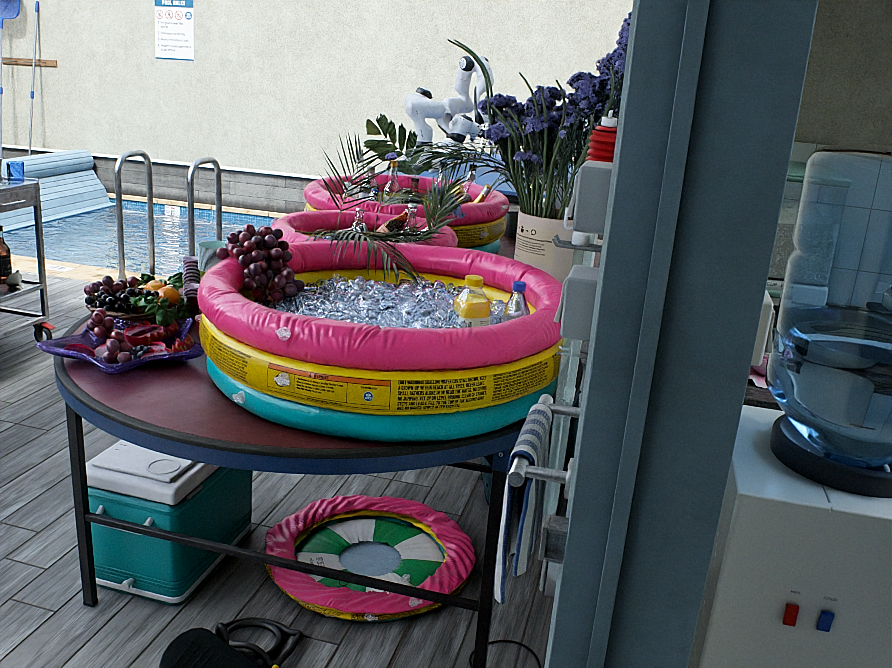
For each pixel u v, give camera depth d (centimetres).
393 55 697.8
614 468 81.2
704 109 69.7
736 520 104.8
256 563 243.9
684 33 67.4
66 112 793.3
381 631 218.9
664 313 75.6
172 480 212.7
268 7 713.0
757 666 110.0
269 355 157.9
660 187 72.5
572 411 108.8
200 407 169.1
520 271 206.5
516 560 98.1
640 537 82.6
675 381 77.1
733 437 77.2
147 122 774.1
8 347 394.6
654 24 68.8
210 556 234.1
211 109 753.9
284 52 721.0
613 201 73.9
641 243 74.3
